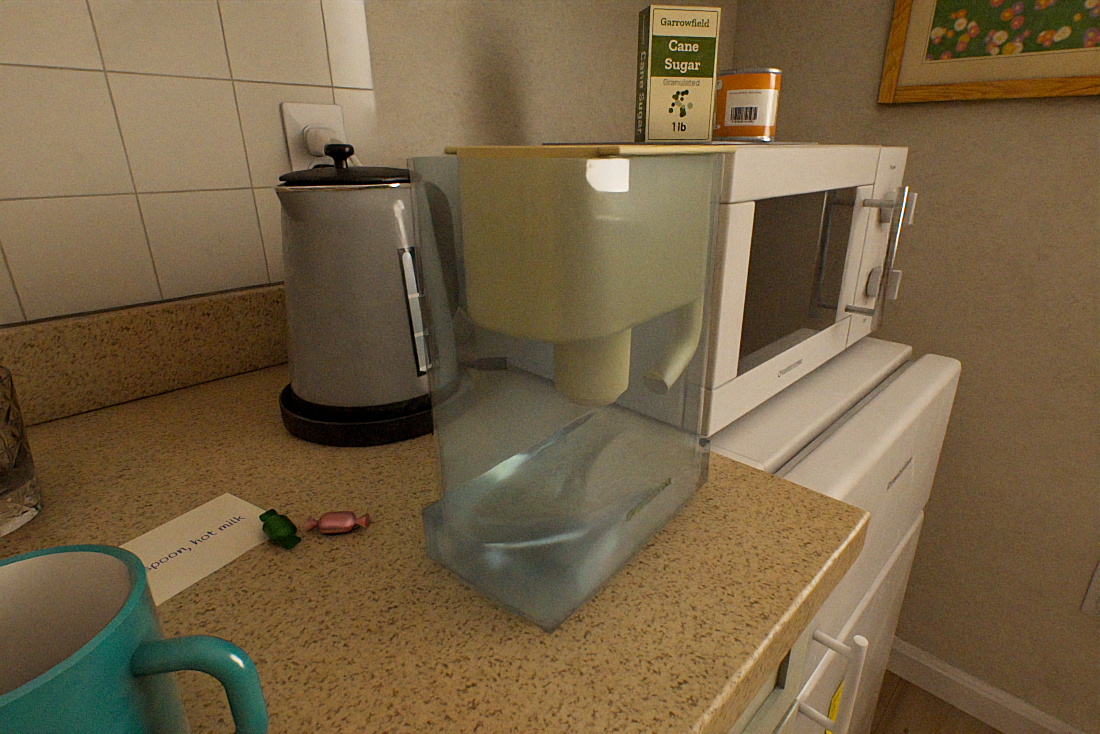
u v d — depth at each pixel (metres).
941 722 1.225
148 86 0.554
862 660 0.506
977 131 0.993
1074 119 0.906
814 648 0.552
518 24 0.841
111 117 0.540
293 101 0.648
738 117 0.590
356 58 0.685
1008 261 1.009
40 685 0.165
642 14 0.740
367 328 0.475
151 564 0.353
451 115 0.799
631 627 0.306
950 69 0.986
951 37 0.974
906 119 1.061
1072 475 1.022
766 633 0.302
